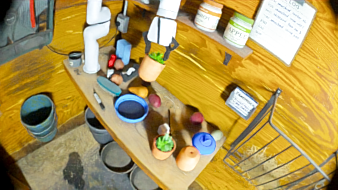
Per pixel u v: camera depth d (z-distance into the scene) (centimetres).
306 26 42.7
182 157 63.6
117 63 106.8
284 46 52.9
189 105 102.2
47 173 109.0
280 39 53.0
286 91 60.1
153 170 67.6
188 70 92.8
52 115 91.7
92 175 127.7
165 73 105.3
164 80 108.3
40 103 97.9
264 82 66.4
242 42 57.9
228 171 100.7
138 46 112.4
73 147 141.3
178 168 71.4
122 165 145.0
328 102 45.6
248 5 57.5
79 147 143.9
